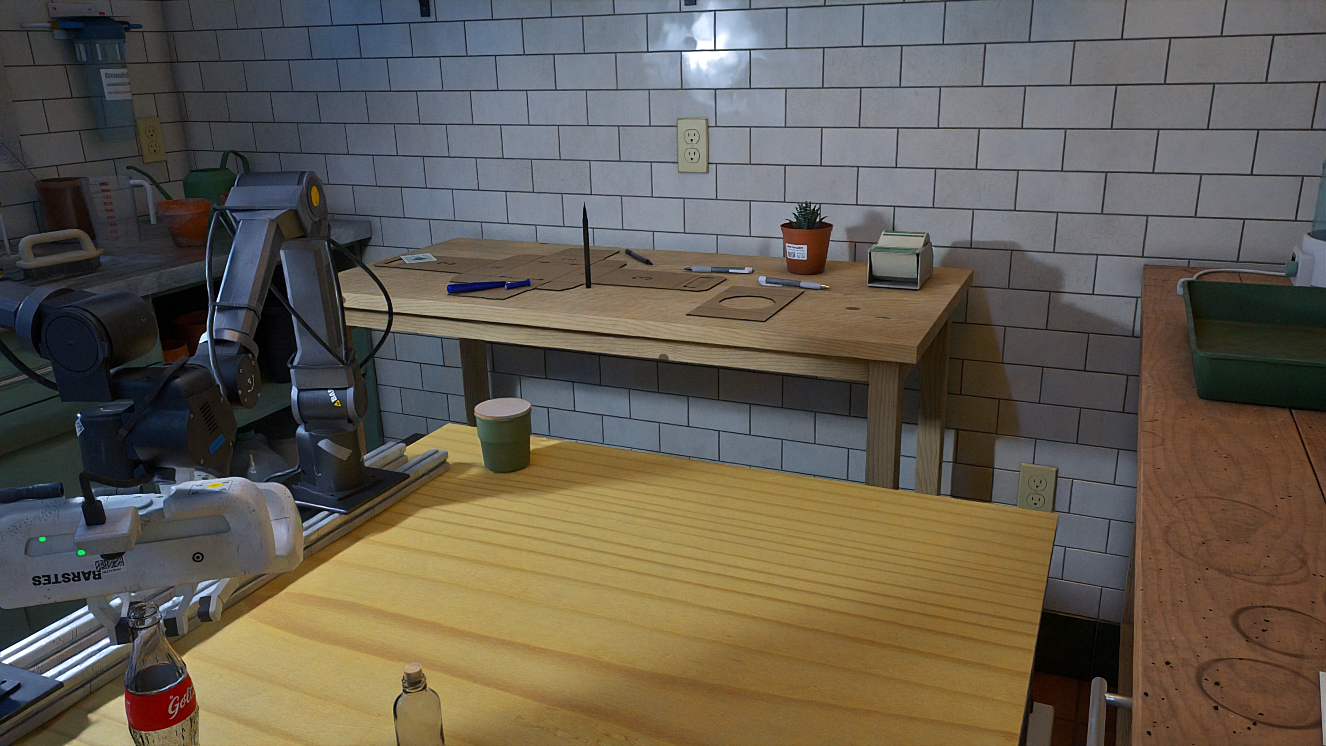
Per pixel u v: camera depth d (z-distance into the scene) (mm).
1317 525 861
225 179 2496
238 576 821
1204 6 1699
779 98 2038
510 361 2511
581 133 2244
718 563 1209
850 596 1130
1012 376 2012
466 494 1416
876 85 1953
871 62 1945
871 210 2029
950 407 2084
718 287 1847
